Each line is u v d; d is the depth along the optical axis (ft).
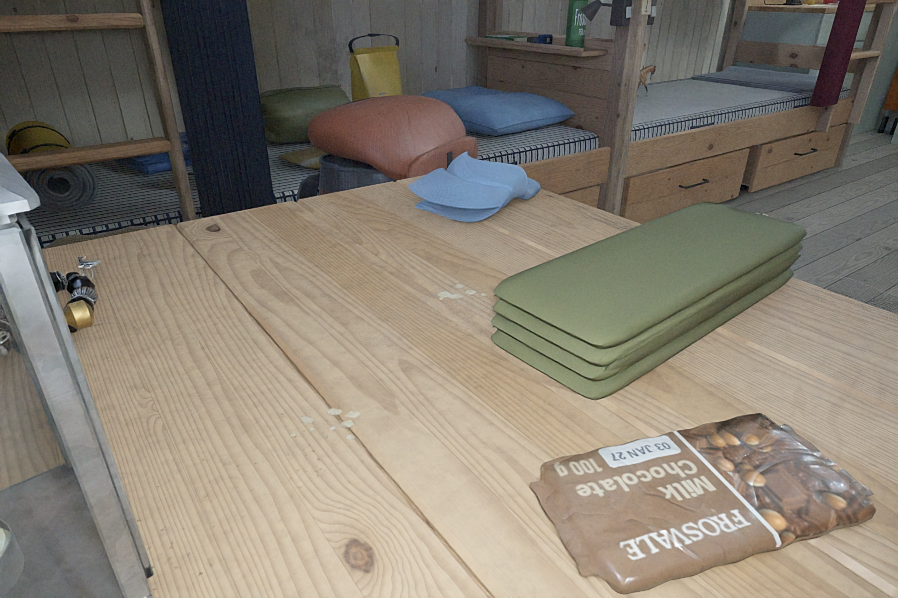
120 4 6.485
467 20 9.036
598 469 1.000
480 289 1.667
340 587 0.840
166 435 1.125
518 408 1.197
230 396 1.232
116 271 1.772
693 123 8.678
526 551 0.894
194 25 4.175
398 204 2.317
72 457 0.651
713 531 0.886
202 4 4.193
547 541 0.910
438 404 1.208
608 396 1.232
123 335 1.447
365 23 8.128
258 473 1.037
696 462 1.014
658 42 11.694
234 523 0.941
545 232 2.054
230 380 1.282
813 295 1.635
